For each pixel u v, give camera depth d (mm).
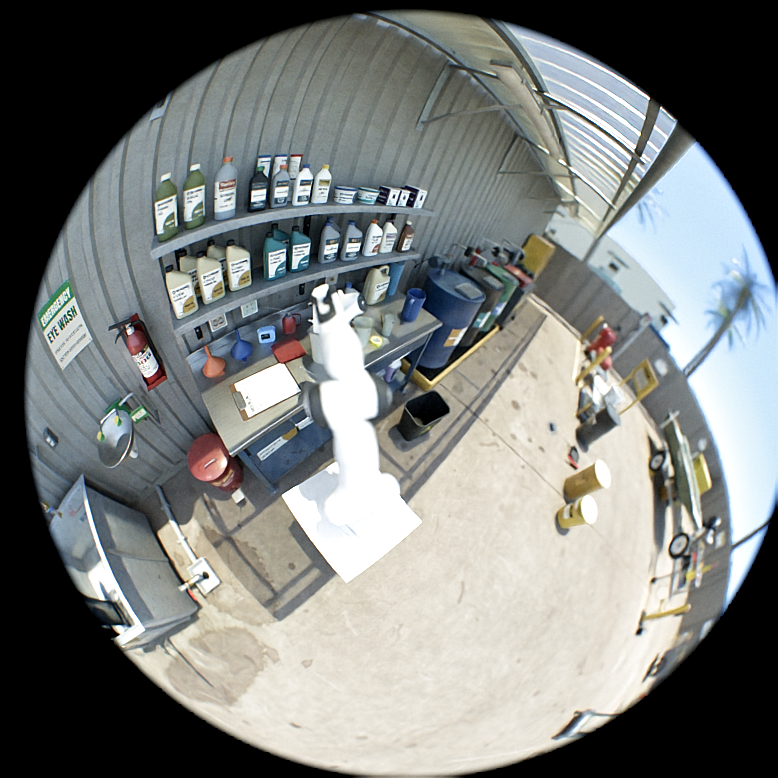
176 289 521
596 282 4521
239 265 715
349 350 551
